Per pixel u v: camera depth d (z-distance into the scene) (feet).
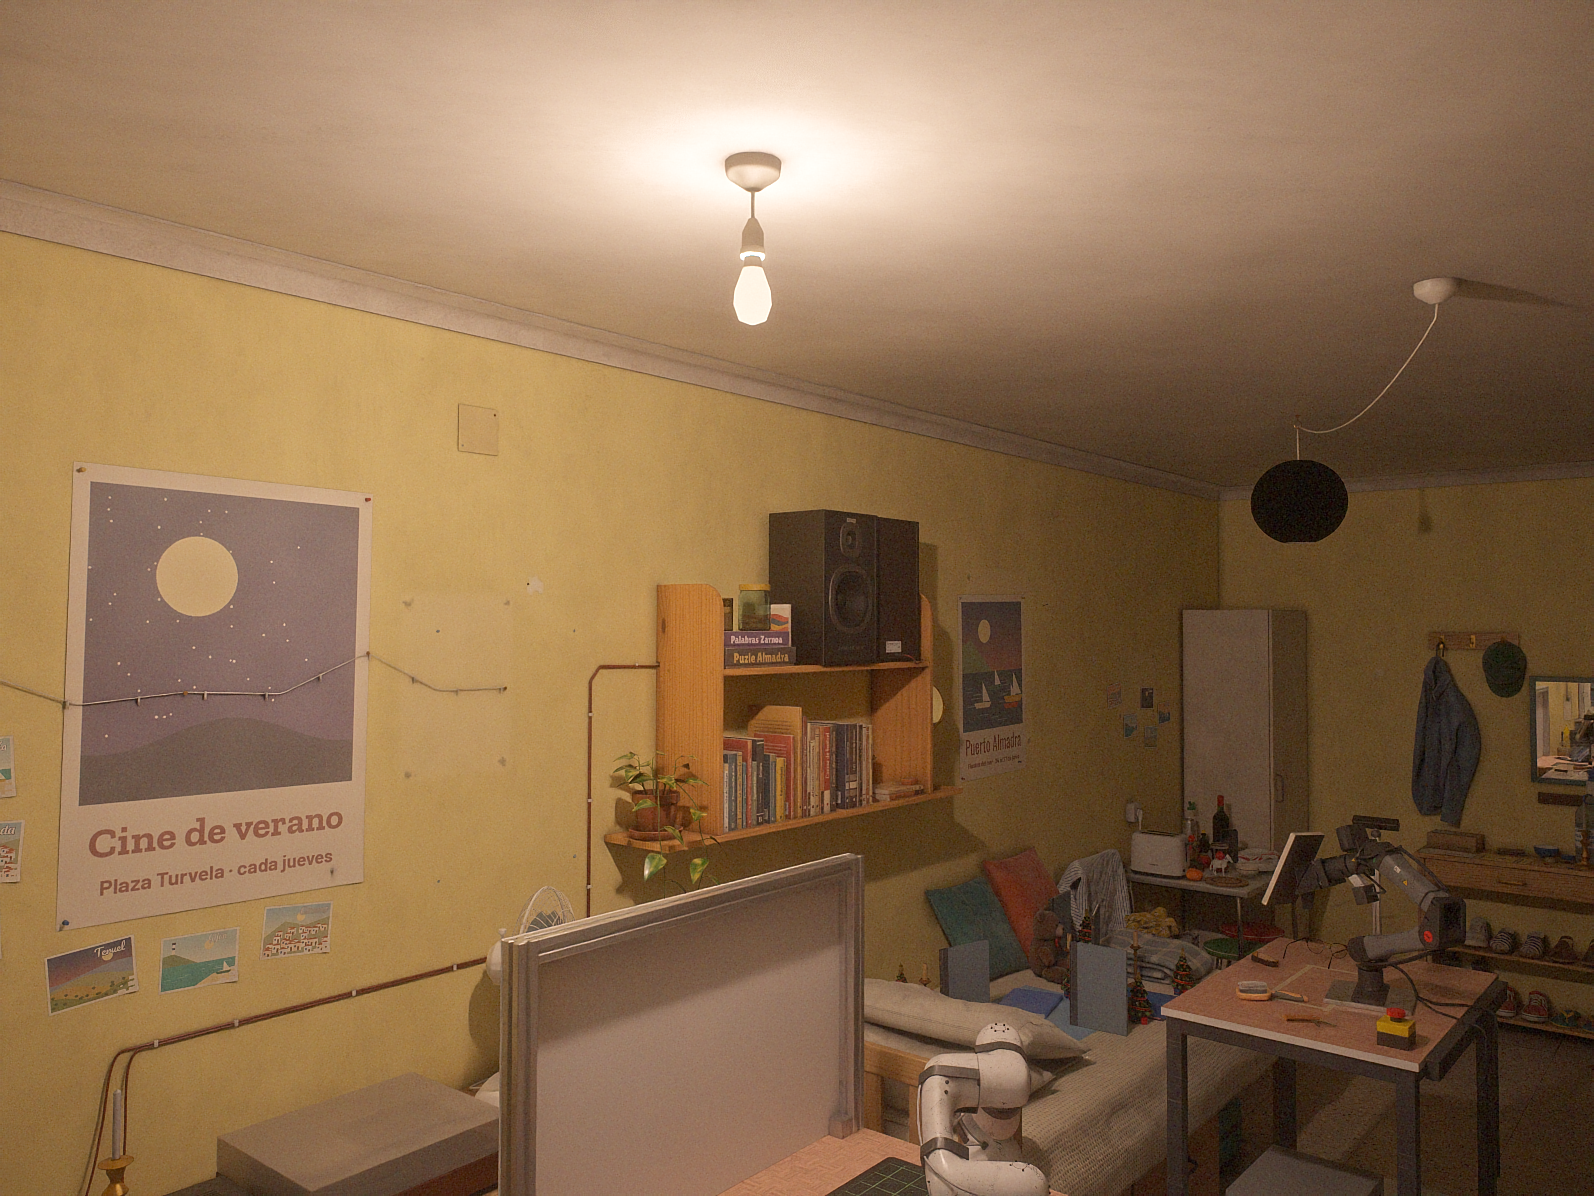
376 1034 8.451
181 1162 7.416
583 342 9.954
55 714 6.922
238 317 7.787
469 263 8.068
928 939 13.867
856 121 5.773
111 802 7.140
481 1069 9.121
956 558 14.487
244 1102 7.724
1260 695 18.912
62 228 6.967
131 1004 7.210
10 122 5.809
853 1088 8.306
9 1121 6.707
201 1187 6.963
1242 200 6.833
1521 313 9.290
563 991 6.481
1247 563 20.884
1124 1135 10.496
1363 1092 15.434
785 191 6.709
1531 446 16.177
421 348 8.833
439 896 8.865
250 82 5.372
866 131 5.889
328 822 8.199
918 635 12.527
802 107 5.618
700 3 4.678
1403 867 9.801
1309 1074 16.047
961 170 6.392
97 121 5.795
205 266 7.607
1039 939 13.775
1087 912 15.003
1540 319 9.470
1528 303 9.001
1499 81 5.331
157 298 7.400
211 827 7.590
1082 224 7.250
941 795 12.705
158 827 7.343
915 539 12.533
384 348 8.598
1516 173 6.415
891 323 9.649
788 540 11.476
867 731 11.848
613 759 10.202
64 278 7.001
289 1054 7.961
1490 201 6.839
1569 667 17.781
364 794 8.410
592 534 10.068
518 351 9.512
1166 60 5.141
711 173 6.444
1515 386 12.124
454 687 8.998
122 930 7.179
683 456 10.919
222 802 7.647
